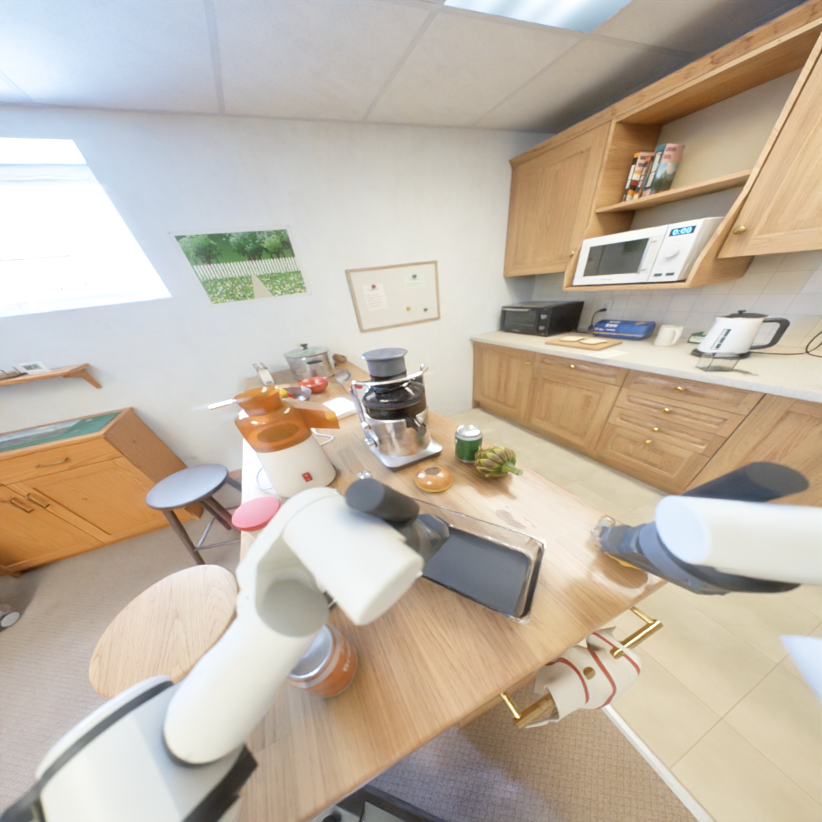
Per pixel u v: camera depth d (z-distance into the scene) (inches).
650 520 54.61
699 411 47.00
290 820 10.21
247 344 65.30
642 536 12.49
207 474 48.33
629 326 63.30
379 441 27.40
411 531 10.71
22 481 49.13
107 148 42.76
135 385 61.16
